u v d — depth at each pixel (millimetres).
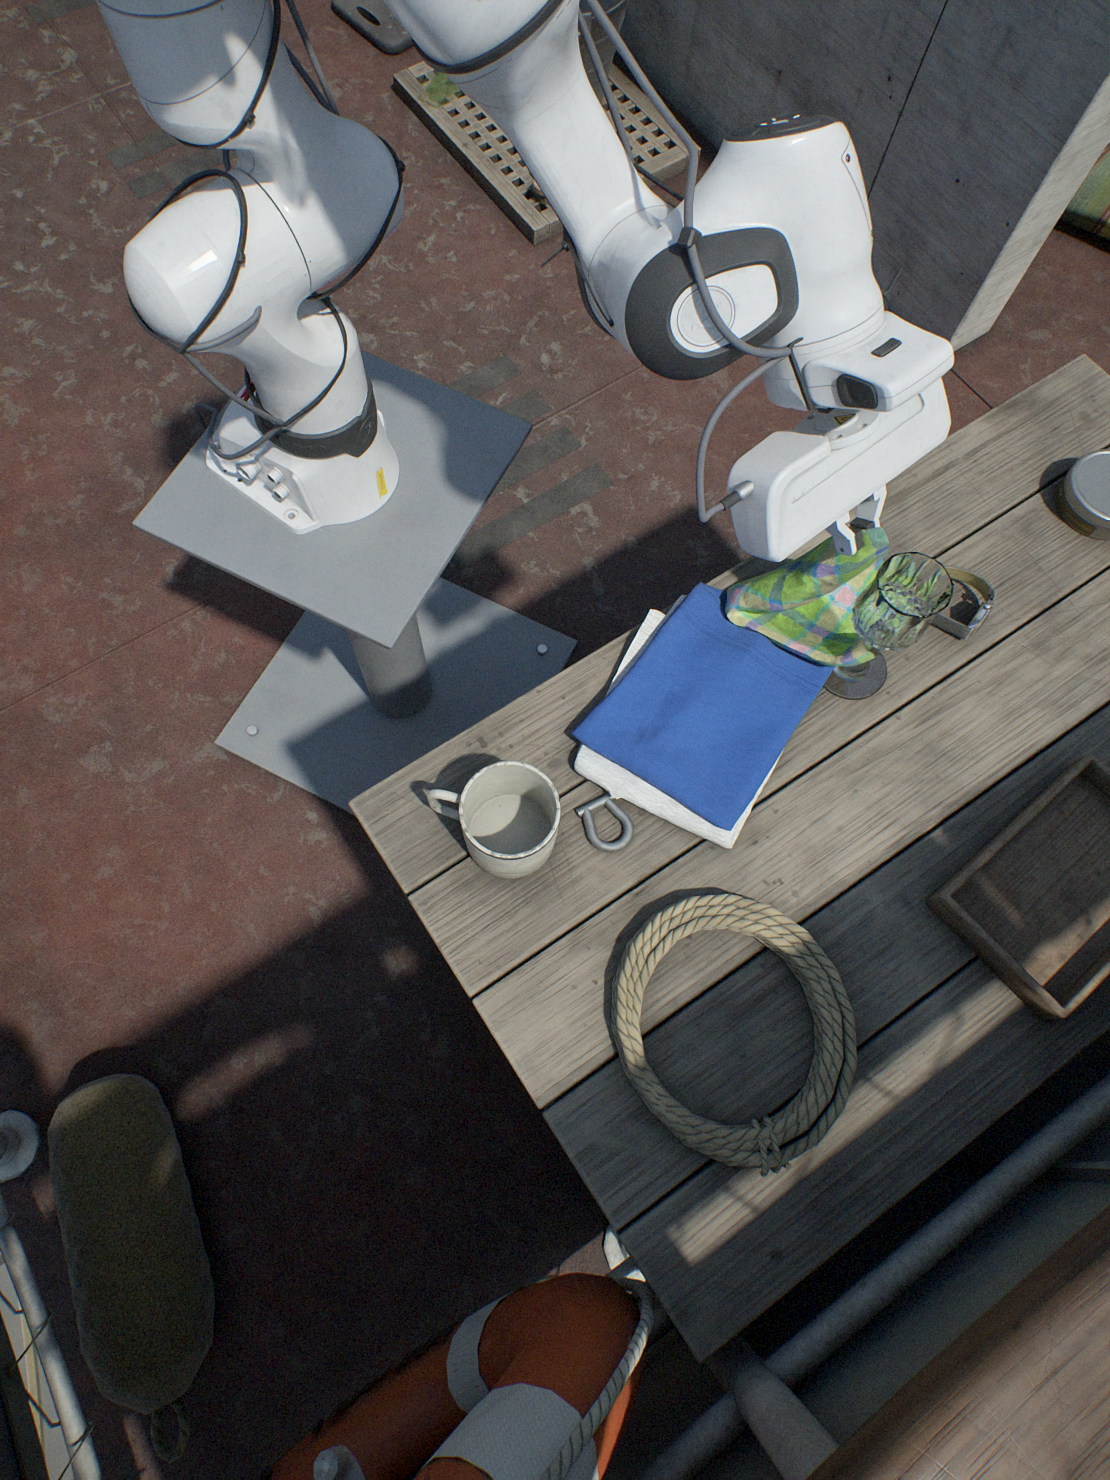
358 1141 1477
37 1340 1288
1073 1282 440
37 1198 1446
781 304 625
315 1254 1420
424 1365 934
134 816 1668
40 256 2148
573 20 572
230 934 1593
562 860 851
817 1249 738
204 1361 1370
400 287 2119
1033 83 1593
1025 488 1000
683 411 1997
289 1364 1369
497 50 538
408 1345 1377
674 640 907
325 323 912
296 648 1776
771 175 599
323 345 900
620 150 679
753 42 2028
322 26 2437
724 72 2139
